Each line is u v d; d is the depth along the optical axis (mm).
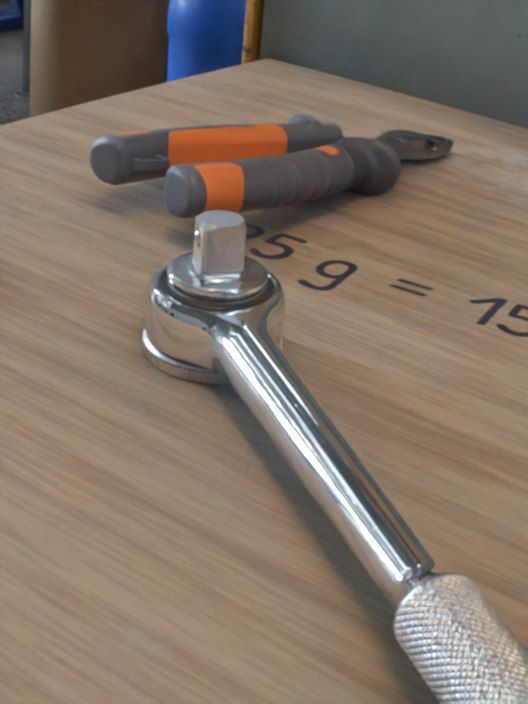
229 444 309
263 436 314
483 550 276
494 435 324
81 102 3039
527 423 331
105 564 260
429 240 450
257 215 458
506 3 593
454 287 412
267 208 466
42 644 235
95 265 404
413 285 410
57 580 253
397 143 516
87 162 498
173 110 578
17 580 252
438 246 445
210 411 323
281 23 683
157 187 477
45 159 498
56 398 322
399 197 491
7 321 361
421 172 523
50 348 348
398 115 604
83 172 487
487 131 593
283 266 416
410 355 363
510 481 304
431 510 289
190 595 253
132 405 323
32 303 373
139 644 238
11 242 416
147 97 595
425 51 632
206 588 256
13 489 282
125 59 3009
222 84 629
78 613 244
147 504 282
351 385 343
